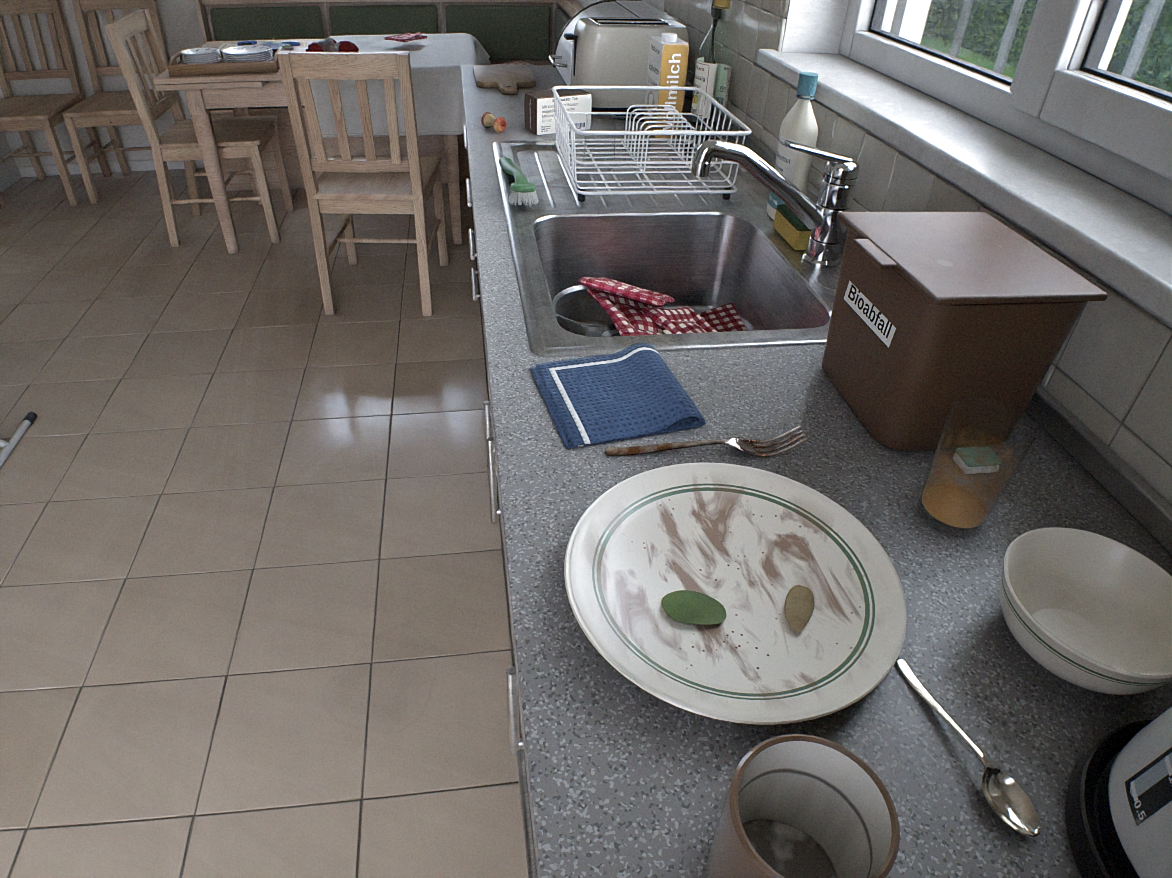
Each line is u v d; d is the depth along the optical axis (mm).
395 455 2115
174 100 3161
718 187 1272
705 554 596
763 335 894
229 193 3756
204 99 2766
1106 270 655
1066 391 752
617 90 1677
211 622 1624
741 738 475
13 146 3835
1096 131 798
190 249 3193
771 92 1423
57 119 3437
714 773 456
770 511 632
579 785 447
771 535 616
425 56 2997
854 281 738
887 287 677
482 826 1297
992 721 488
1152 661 503
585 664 517
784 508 631
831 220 1020
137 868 1203
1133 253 647
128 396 2298
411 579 1750
